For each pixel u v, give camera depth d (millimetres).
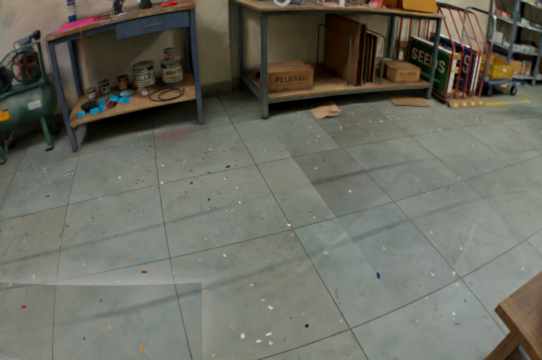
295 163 2016
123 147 2186
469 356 1014
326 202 1736
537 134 2493
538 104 3169
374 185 1850
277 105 2673
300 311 1231
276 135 2282
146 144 2209
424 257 1427
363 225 1600
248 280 1348
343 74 2720
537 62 3558
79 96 2443
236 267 1401
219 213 1667
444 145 2226
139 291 1278
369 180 1886
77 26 1710
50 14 2001
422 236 1532
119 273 1345
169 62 2372
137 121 2499
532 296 644
